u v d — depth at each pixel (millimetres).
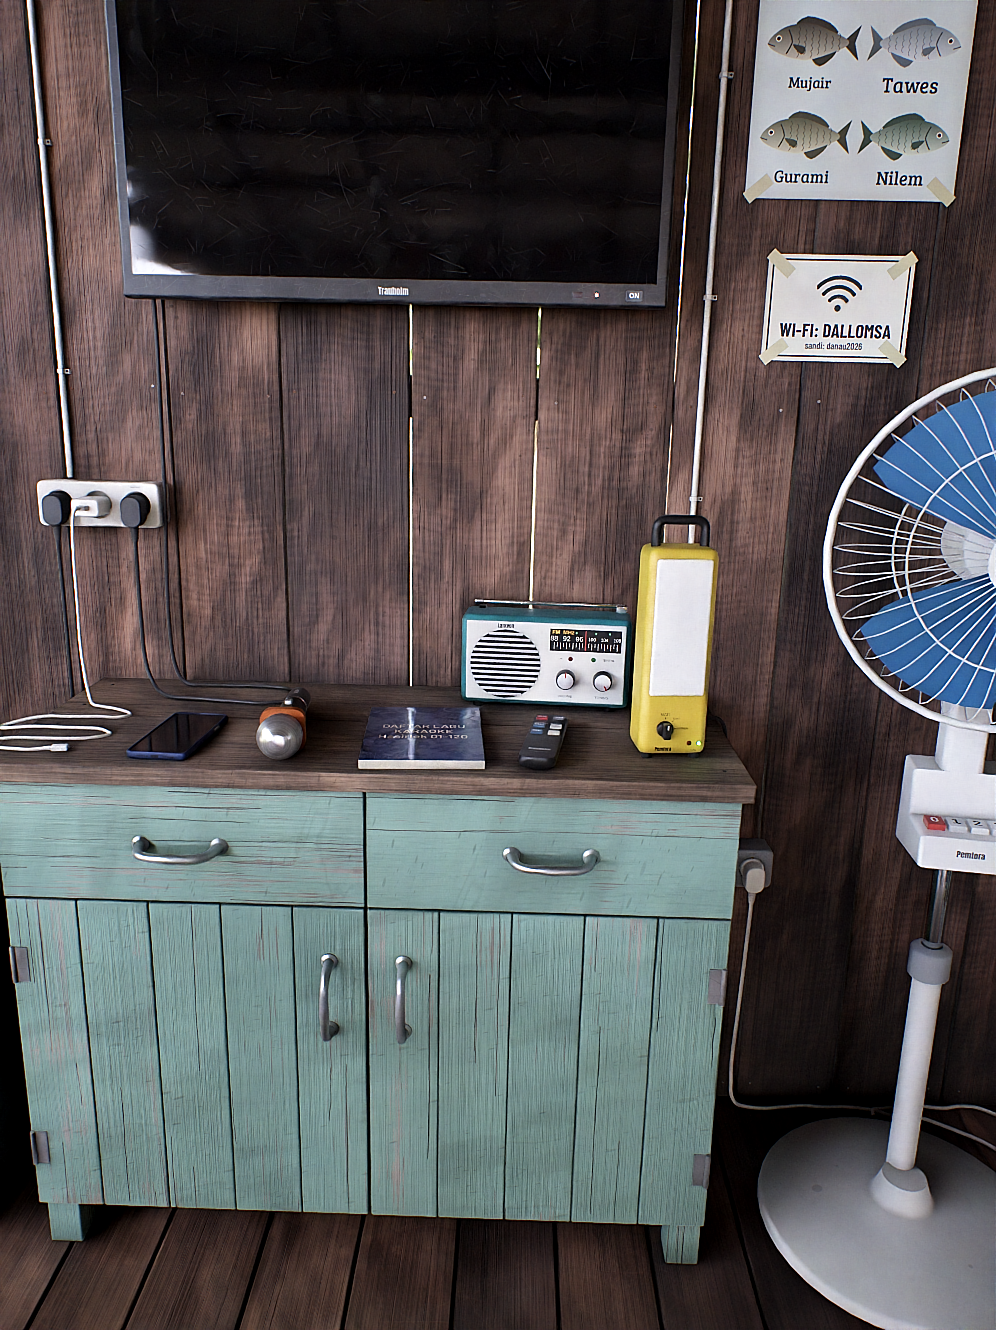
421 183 1286
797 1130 1579
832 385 1405
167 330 1407
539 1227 1423
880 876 1593
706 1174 1296
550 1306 1298
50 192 1366
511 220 1295
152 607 1509
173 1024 1264
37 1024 1268
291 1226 1415
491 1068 1269
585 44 1242
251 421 1436
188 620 1512
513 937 1222
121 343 1414
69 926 1232
